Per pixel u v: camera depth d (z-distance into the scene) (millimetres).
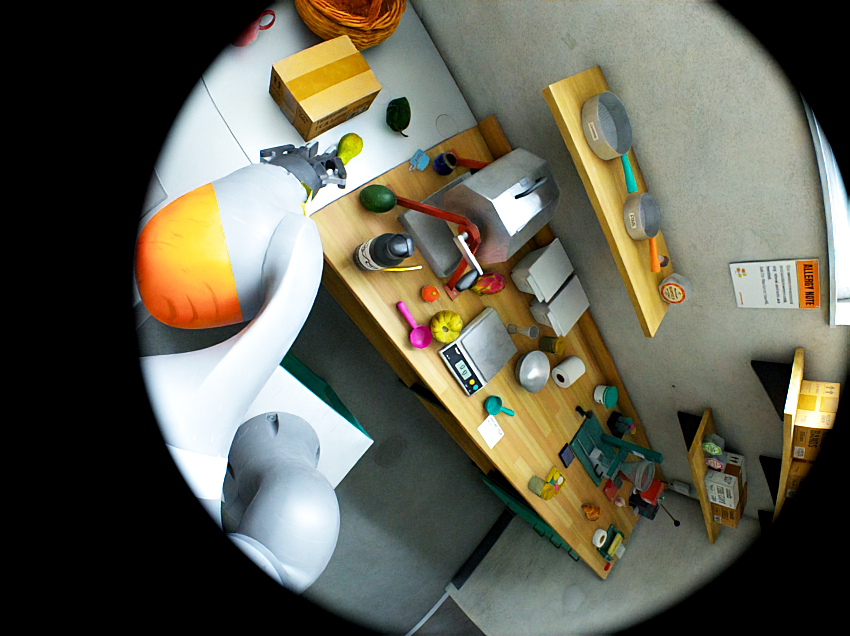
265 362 244
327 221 759
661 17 557
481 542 2115
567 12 664
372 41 737
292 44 687
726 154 646
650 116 704
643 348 1217
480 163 911
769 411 976
